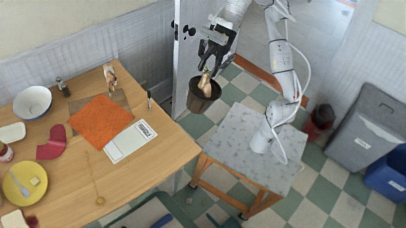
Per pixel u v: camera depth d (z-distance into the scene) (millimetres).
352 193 777
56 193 623
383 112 782
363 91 962
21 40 986
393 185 601
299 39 2378
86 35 1191
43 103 1013
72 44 1159
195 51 1475
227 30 647
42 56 1077
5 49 950
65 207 576
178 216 718
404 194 528
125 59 1431
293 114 614
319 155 1124
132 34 1382
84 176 698
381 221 534
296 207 854
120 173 712
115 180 685
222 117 1636
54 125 913
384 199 633
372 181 738
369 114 813
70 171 714
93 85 1150
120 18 1261
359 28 1042
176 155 769
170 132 871
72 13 1100
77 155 782
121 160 764
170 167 724
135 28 1377
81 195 625
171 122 918
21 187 613
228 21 615
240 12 647
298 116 1483
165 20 1508
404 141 584
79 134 873
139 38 1430
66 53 1155
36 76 1095
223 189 1102
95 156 781
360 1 1019
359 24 1038
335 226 647
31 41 1019
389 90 879
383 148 706
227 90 1886
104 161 760
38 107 1000
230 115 996
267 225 812
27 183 641
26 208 550
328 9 2892
